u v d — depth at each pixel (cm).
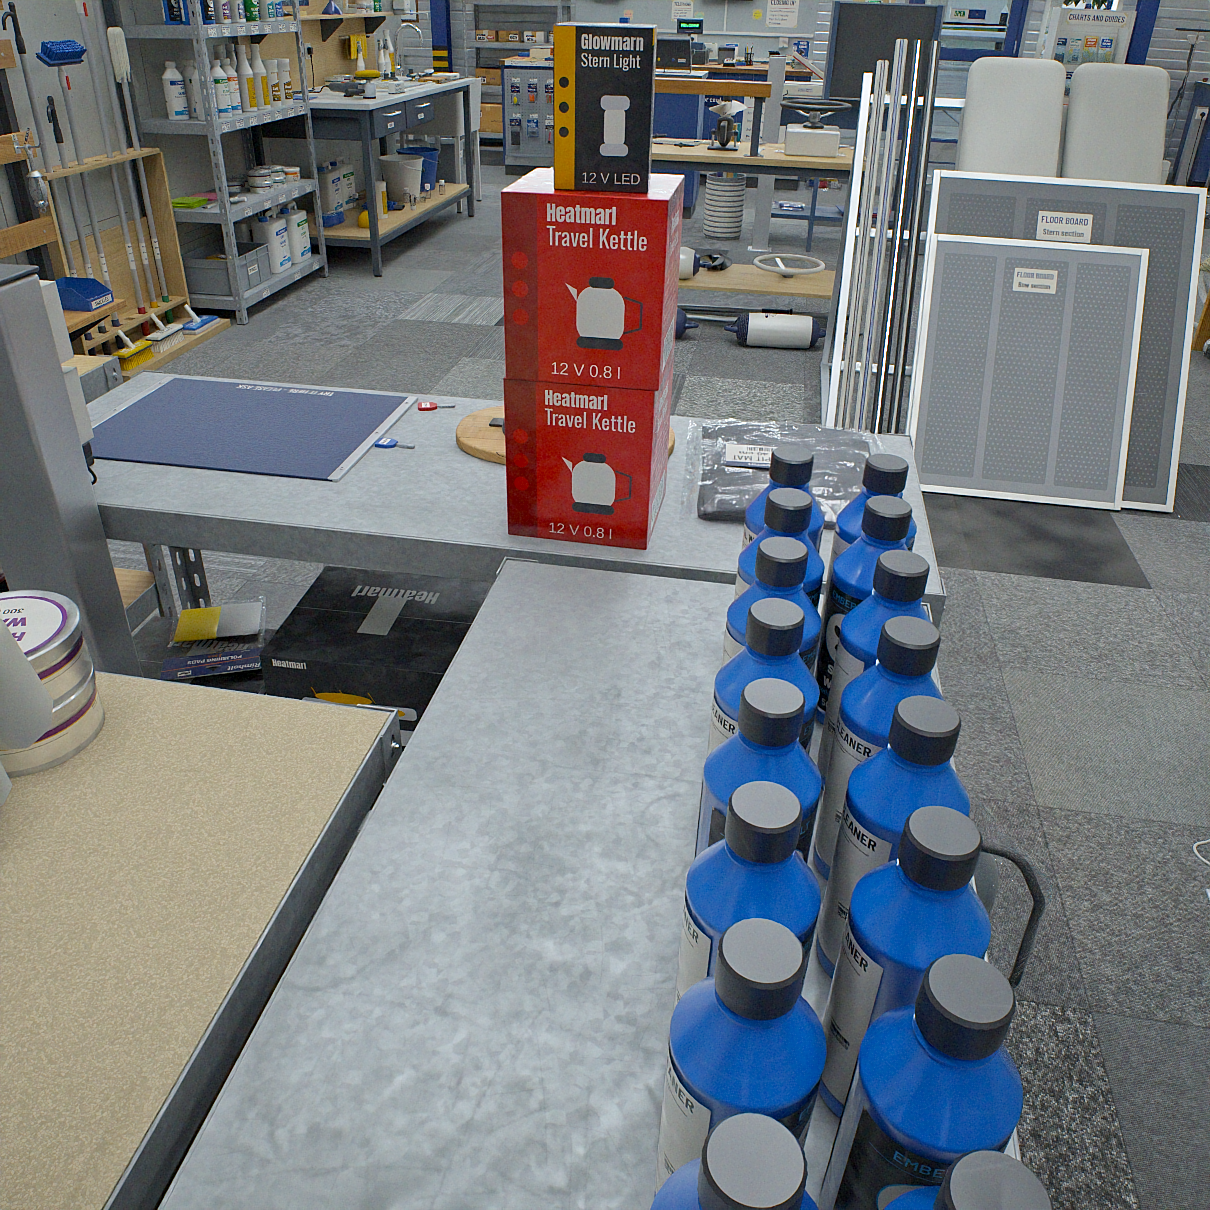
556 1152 53.2
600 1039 59.2
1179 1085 151.0
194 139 486.8
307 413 143.0
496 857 71.5
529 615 99.1
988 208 329.3
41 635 76.6
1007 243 326.5
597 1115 55.1
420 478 125.8
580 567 110.5
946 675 243.2
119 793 76.1
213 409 143.7
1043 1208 31.7
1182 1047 156.7
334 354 442.8
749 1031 40.7
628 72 88.7
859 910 49.2
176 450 130.9
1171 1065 153.9
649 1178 52.1
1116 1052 155.9
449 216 713.9
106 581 118.3
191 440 133.9
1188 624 265.4
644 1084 56.8
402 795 76.8
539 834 73.6
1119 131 325.1
